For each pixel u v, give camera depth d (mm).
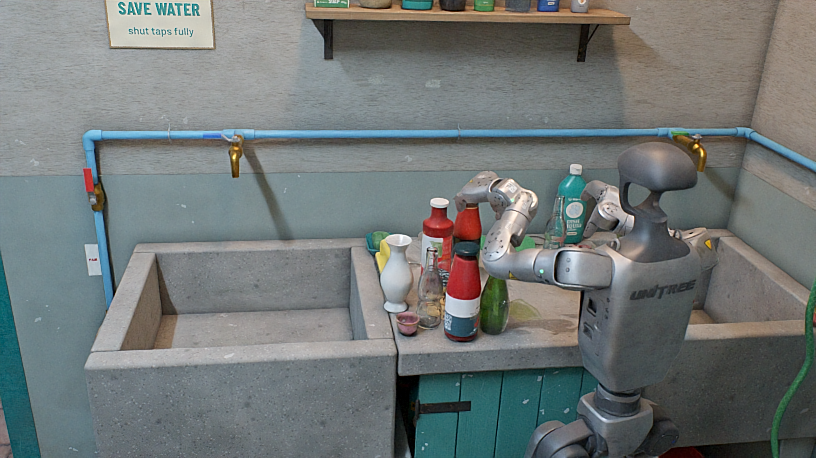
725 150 2256
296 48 1952
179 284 2099
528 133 2100
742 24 2104
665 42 2092
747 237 2258
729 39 2116
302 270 2138
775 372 1820
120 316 1728
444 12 1837
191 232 2110
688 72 2138
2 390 2218
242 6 1891
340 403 1669
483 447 1809
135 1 1846
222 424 1646
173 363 1570
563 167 2200
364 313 1786
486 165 2162
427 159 2128
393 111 2058
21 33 1841
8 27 1831
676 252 1370
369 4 1836
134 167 2015
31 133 1940
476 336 1707
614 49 2079
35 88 1897
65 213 2035
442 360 1663
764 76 2164
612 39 2066
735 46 2127
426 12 1824
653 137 2204
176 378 1582
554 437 1532
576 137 2168
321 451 1715
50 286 2113
